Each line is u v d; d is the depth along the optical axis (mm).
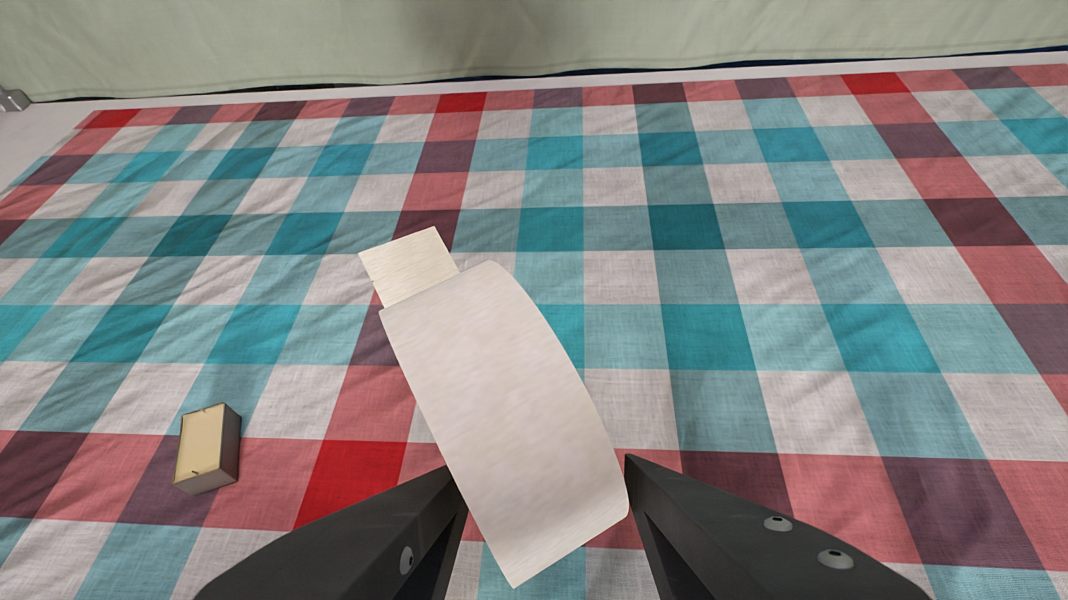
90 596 244
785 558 73
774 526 83
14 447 301
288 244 397
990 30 477
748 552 76
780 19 490
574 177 420
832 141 421
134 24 526
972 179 377
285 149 487
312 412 299
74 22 528
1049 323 294
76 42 547
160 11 516
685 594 102
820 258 341
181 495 273
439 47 527
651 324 318
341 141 487
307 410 300
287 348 331
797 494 246
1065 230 338
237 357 330
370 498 102
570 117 479
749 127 444
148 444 294
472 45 526
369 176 446
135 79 572
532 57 526
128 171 486
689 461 261
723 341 305
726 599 77
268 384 314
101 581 248
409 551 88
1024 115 421
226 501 268
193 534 259
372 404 299
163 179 472
